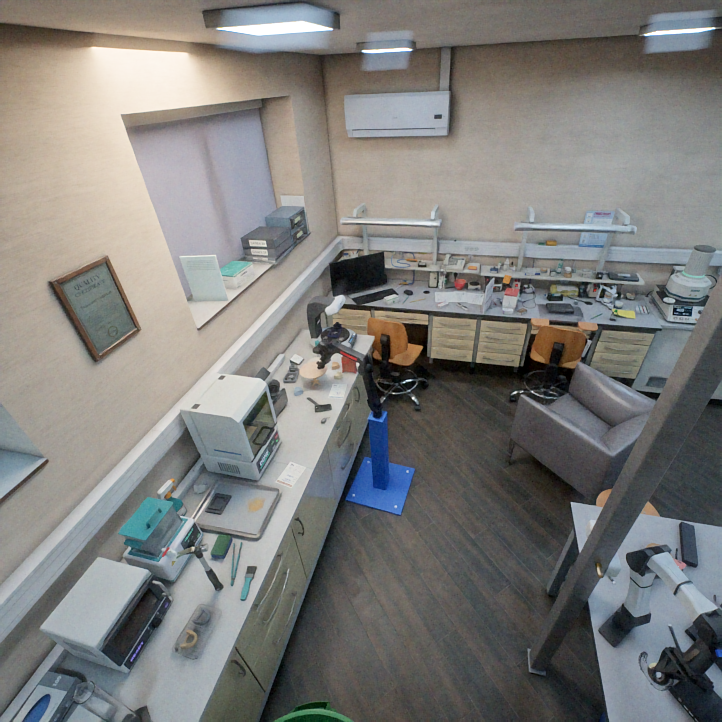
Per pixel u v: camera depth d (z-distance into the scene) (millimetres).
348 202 3817
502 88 3033
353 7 1134
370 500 2917
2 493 1255
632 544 1768
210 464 2108
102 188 1478
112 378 1607
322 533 2507
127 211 1593
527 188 3386
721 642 1111
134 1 921
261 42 1982
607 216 3358
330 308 2897
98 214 1473
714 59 2676
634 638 1477
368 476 3095
